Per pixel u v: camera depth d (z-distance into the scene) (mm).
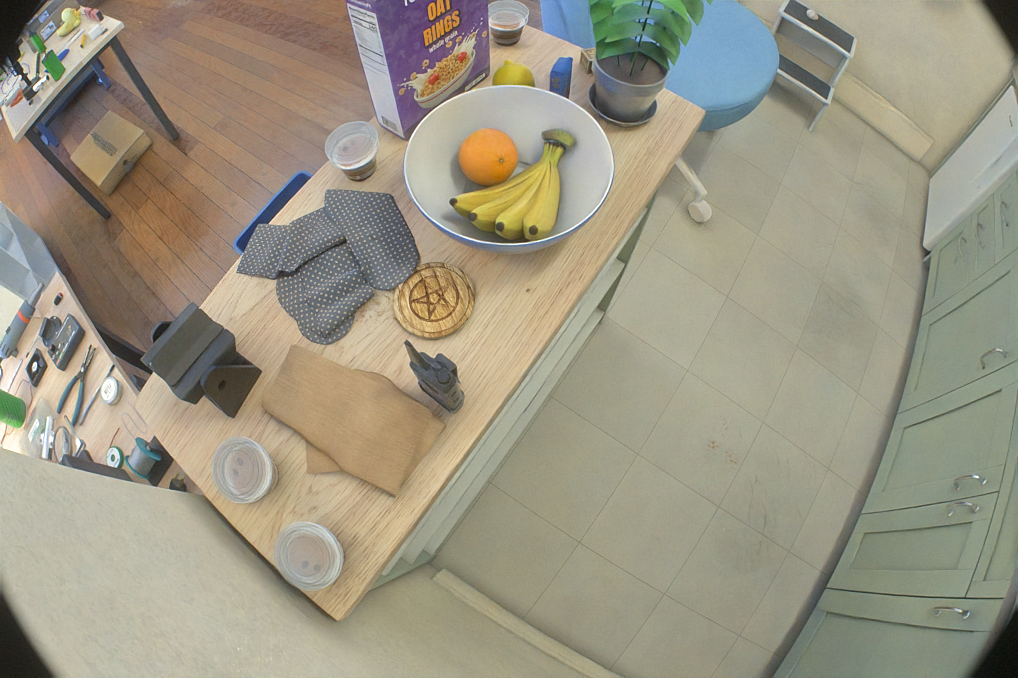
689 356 1568
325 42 2093
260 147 1862
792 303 1635
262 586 487
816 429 1482
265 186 1791
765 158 1856
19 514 214
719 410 1509
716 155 1849
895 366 1554
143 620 257
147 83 2089
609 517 1403
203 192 1792
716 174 1815
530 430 1490
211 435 573
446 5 572
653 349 1576
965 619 580
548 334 623
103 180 1734
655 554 1362
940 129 1674
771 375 1546
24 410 683
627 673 1234
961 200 1426
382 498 555
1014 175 1053
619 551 1368
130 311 1612
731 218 1747
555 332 640
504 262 655
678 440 1478
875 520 1177
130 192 1814
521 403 1112
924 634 682
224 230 1725
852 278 1676
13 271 1177
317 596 511
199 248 1701
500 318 630
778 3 1820
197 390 503
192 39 2202
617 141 727
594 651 1262
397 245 661
